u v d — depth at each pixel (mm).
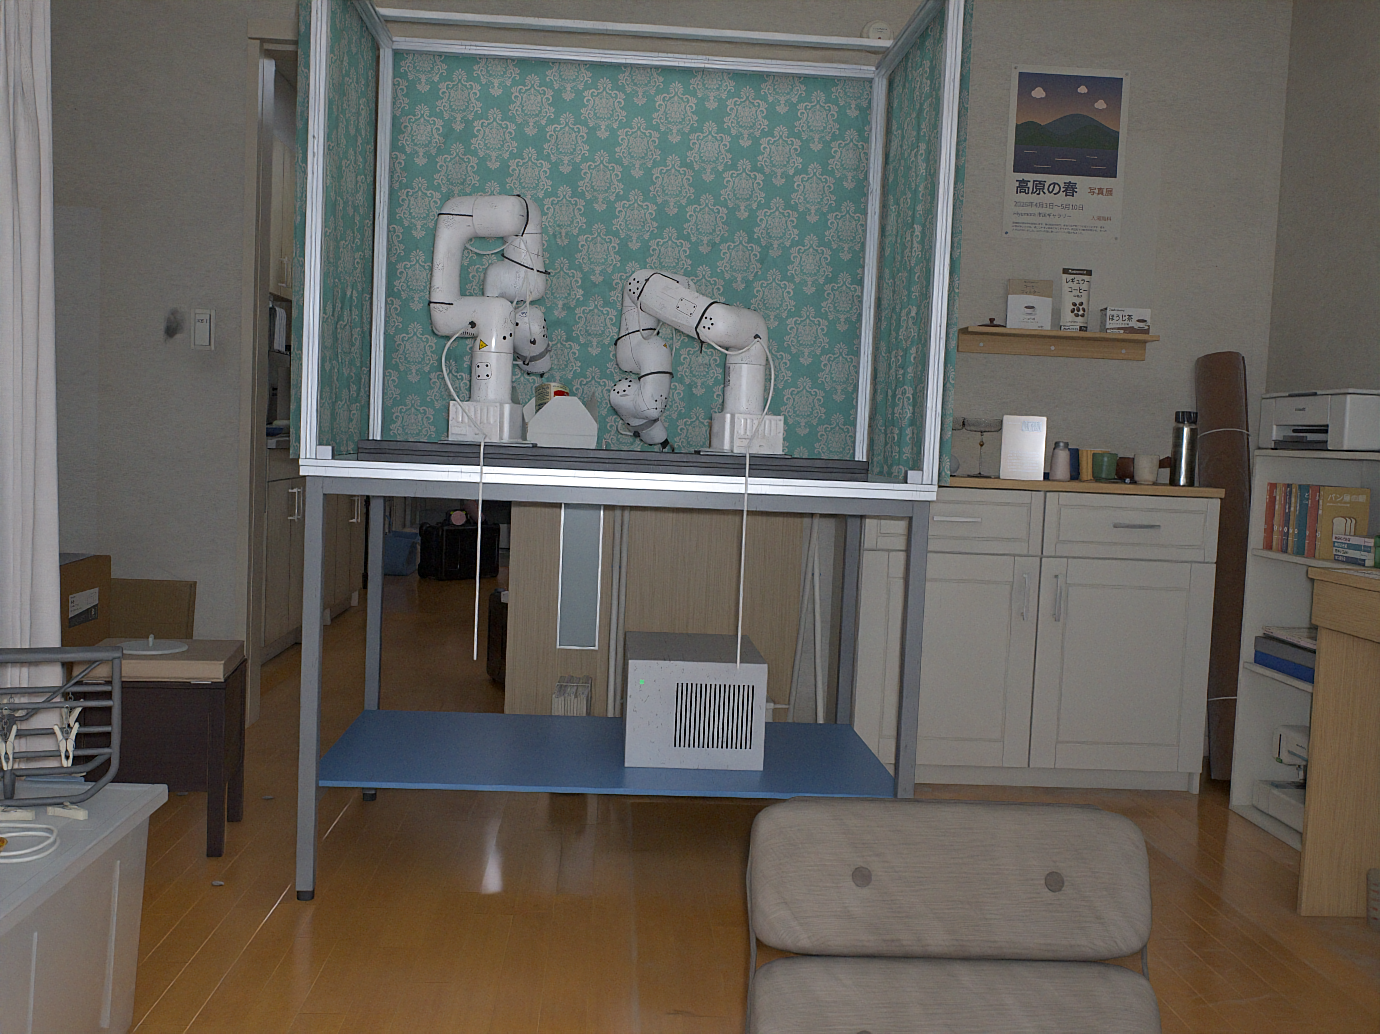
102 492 3819
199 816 2997
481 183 3143
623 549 3535
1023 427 3554
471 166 3139
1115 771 3597
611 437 3201
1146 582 3519
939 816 1480
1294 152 3866
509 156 3150
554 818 3100
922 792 3476
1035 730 3529
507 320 2496
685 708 2720
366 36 2971
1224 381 3818
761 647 3904
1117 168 3912
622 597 3612
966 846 1466
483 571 7911
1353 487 3178
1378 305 3406
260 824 2957
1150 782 3605
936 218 2480
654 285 2524
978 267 3912
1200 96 3914
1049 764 3537
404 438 3172
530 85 3145
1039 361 3941
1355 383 3498
